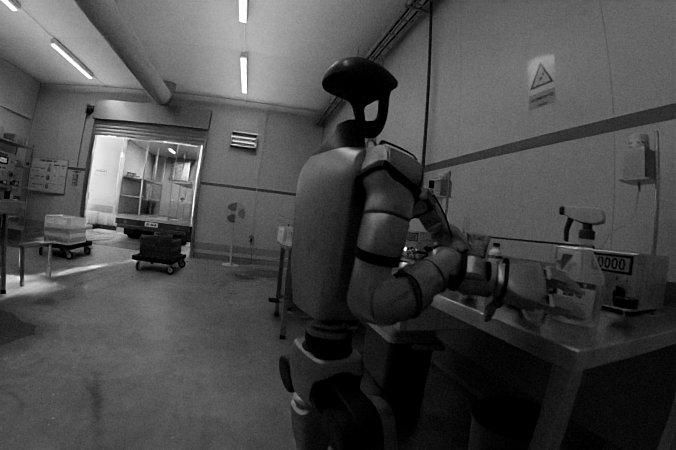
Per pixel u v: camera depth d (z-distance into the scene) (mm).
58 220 4131
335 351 577
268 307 3653
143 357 1872
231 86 5866
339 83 603
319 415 699
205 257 6489
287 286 2717
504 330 545
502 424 971
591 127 1137
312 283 562
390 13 3243
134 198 8093
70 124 5691
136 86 5907
